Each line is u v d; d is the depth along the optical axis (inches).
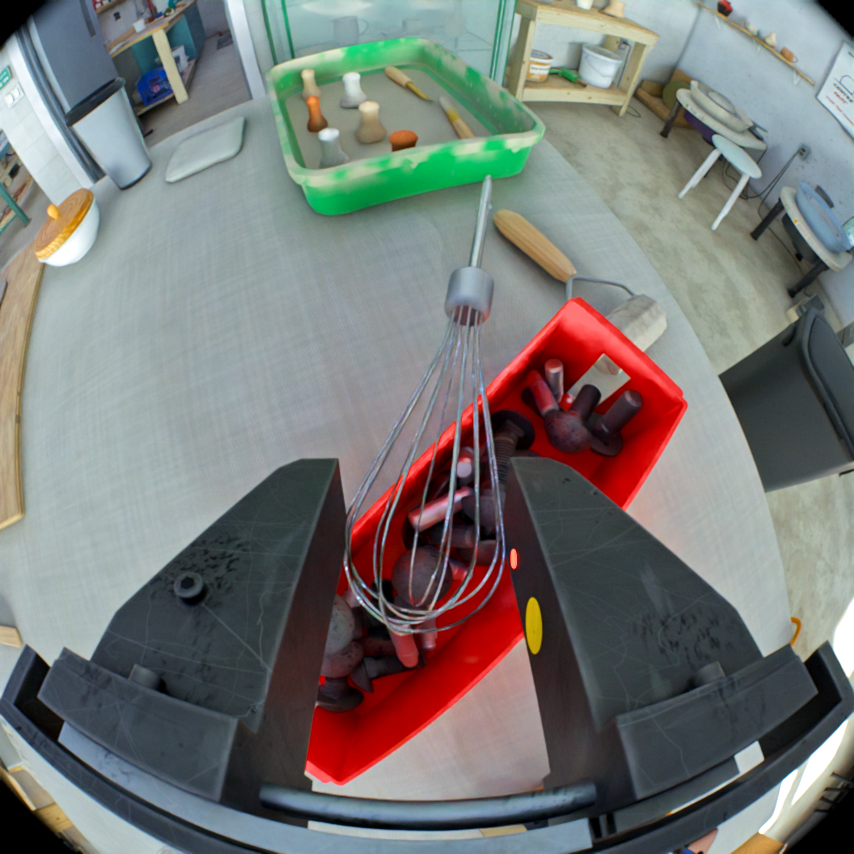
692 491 9.82
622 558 2.53
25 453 9.38
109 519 9.04
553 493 3.32
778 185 58.14
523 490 3.37
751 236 60.13
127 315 11.18
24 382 10.29
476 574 8.97
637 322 9.71
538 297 11.52
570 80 61.13
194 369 10.57
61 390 10.24
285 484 3.42
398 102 14.83
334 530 3.55
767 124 49.03
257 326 11.02
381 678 8.09
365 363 10.71
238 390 10.40
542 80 60.32
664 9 41.70
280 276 11.57
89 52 26.76
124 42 43.14
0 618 6.79
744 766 6.16
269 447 9.95
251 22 35.99
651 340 10.04
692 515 9.60
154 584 2.13
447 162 11.49
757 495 9.76
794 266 59.34
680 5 38.28
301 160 13.15
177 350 10.76
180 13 50.17
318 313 11.17
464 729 7.81
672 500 9.74
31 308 11.14
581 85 59.78
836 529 40.84
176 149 13.94
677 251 55.79
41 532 8.56
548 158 13.85
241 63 45.23
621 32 42.73
